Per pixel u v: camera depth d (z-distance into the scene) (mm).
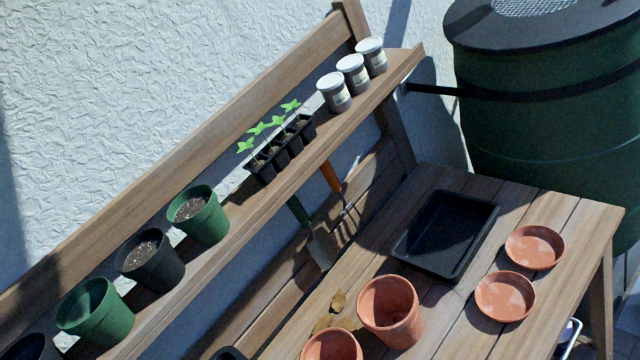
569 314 935
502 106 1175
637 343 1643
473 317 1006
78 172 808
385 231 1298
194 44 900
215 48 932
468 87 1243
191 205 868
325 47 1077
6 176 736
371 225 1338
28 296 759
